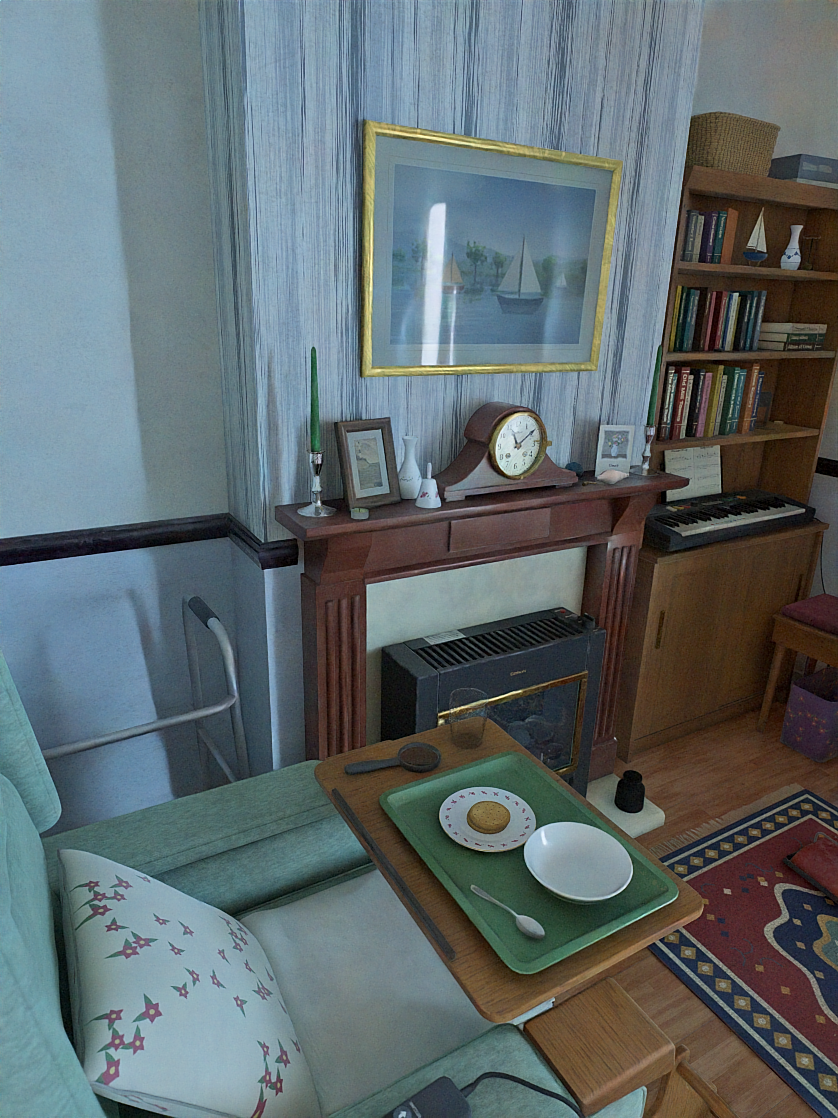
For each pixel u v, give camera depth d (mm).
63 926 959
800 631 2609
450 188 1658
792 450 2831
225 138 1530
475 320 1801
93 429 1710
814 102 2545
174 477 1836
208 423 1838
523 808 1259
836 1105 1497
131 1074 776
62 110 1502
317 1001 1139
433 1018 1117
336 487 1758
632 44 1800
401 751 1419
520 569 2110
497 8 1605
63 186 1541
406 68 1547
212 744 1887
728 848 2202
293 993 1135
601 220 1891
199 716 1527
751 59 2351
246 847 1338
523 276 1829
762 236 2435
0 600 1720
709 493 2771
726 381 2489
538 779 1343
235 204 1534
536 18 1657
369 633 1913
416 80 1564
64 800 1945
